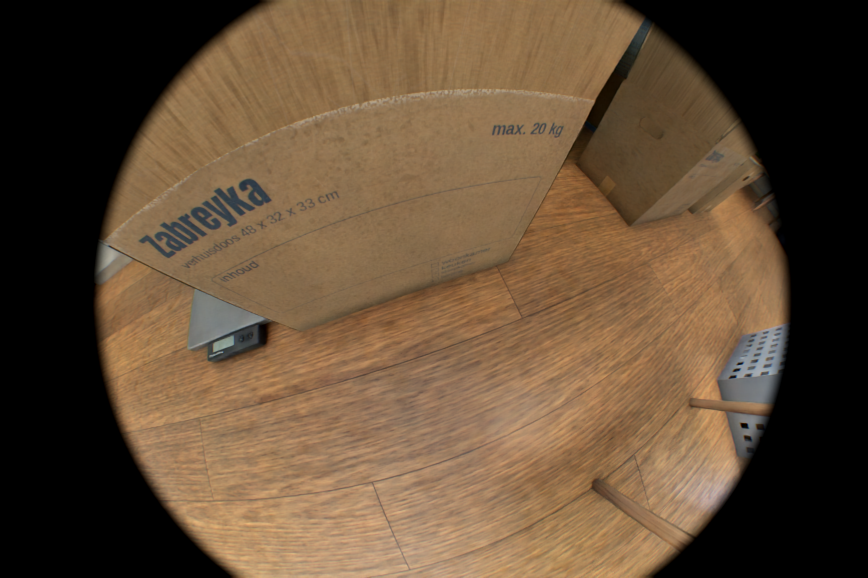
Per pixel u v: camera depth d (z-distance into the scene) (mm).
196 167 77
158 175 64
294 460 276
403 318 386
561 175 580
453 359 360
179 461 231
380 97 99
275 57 55
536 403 332
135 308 357
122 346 305
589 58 91
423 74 93
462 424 318
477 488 276
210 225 115
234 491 233
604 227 500
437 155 158
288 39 50
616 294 419
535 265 438
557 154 191
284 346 355
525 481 279
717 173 323
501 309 398
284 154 105
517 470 287
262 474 257
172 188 76
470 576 207
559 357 363
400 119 118
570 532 234
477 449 302
